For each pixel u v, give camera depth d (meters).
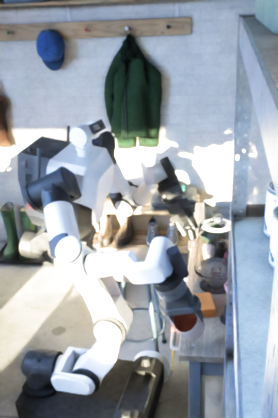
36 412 2.199
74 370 2.187
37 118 3.487
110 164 1.774
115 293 2.046
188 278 1.856
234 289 0.921
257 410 0.664
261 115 0.419
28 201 1.534
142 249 2.557
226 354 1.415
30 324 3.045
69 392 2.297
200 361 1.483
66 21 3.144
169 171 1.807
